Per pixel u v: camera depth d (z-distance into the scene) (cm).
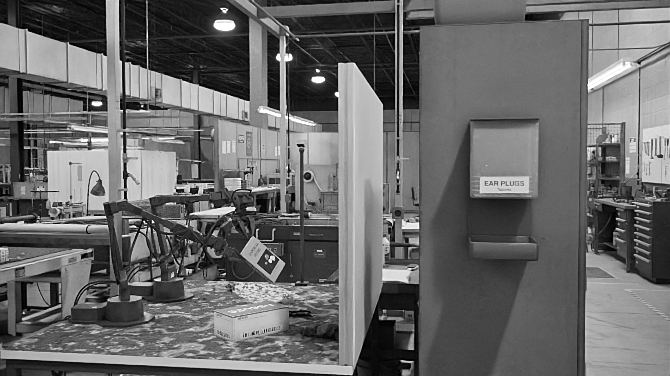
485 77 173.4
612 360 460.7
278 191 1593.0
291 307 254.6
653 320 578.9
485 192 160.3
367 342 320.4
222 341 205.5
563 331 172.0
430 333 178.7
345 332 181.0
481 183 160.4
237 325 205.4
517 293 173.9
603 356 470.3
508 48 172.0
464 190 175.6
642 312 610.3
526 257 156.5
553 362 172.7
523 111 171.9
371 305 237.7
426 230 177.9
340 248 179.4
